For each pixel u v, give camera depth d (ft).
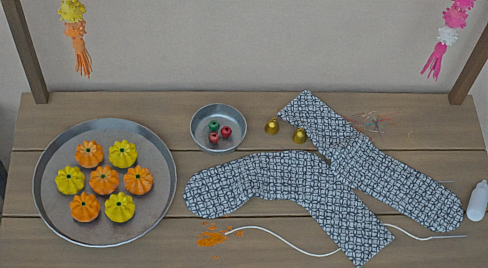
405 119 4.057
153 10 3.547
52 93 3.981
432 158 3.921
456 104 4.127
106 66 3.960
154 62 3.950
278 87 4.234
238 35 3.767
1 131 4.542
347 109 4.065
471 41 3.877
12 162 3.714
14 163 3.712
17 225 3.514
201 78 4.114
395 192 3.755
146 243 3.519
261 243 3.566
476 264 3.576
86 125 3.826
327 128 3.948
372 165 3.831
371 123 4.023
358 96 4.122
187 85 4.172
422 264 3.558
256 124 3.962
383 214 3.723
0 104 4.250
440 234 3.660
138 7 3.519
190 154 3.824
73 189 3.588
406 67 4.092
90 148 3.690
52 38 3.701
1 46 3.731
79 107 3.941
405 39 3.848
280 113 3.965
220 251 3.526
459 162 3.920
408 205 3.716
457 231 3.677
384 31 3.779
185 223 3.597
